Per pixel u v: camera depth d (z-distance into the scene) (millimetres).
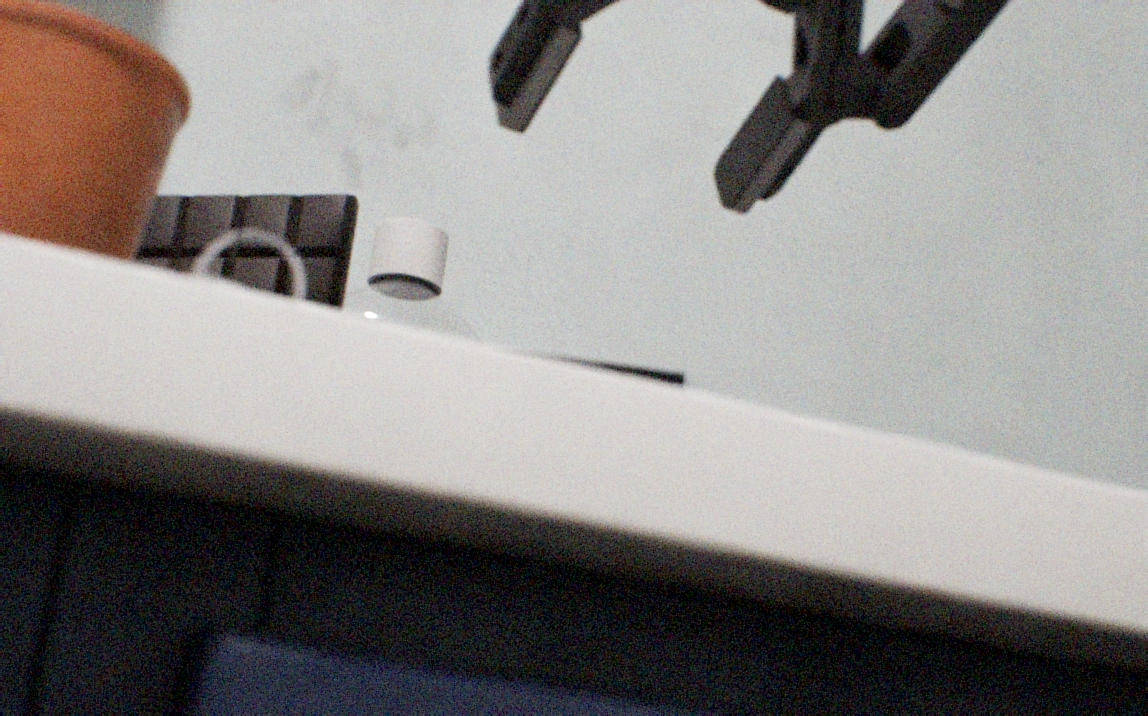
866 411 1046
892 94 538
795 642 394
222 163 947
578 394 352
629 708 354
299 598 359
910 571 368
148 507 353
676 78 1061
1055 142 1148
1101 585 383
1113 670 419
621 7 1060
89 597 344
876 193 1089
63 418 317
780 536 360
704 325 1023
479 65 1017
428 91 1001
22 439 329
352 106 982
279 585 358
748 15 1091
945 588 370
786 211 1063
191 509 355
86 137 431
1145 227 1155
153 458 332
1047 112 1152
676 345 1013
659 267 1023
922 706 401
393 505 347
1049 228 1128
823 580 368
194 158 943
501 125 531
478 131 1005
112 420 319
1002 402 1081
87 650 341
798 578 368
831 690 394
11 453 338
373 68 993
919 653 404
